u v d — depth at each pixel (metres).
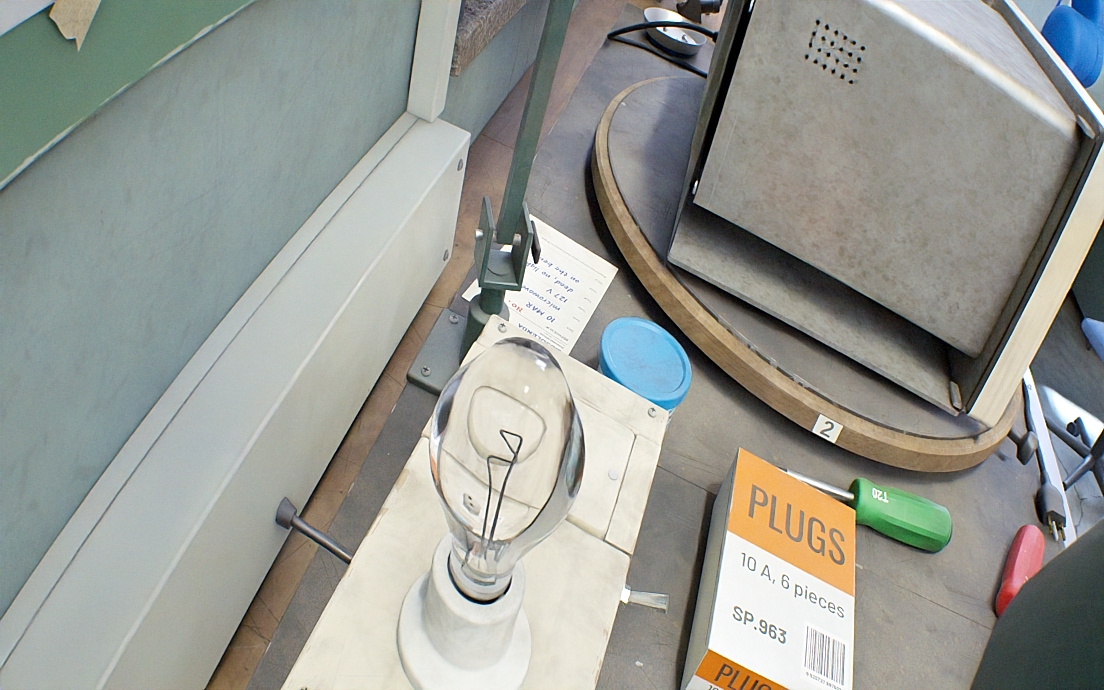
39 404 0.252
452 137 0.579
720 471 0.601
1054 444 2.628
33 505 0.260
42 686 0.239
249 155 0.372
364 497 0.488
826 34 0.551
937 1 0.605
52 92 0.199
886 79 0.552
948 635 0.553
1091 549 0.082
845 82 0.563
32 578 0.264
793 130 0.593
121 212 0.277
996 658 0.086
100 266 0.273
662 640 0.484
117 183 0.269
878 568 0.580
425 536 0.377
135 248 0.295
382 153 0.538
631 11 1.243
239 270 0.398
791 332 0.669
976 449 0.655
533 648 0.355
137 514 0.303
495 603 0.309
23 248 0.223
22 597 0.257
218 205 0.356
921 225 0.595
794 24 0.555
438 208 0.564
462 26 0.629
